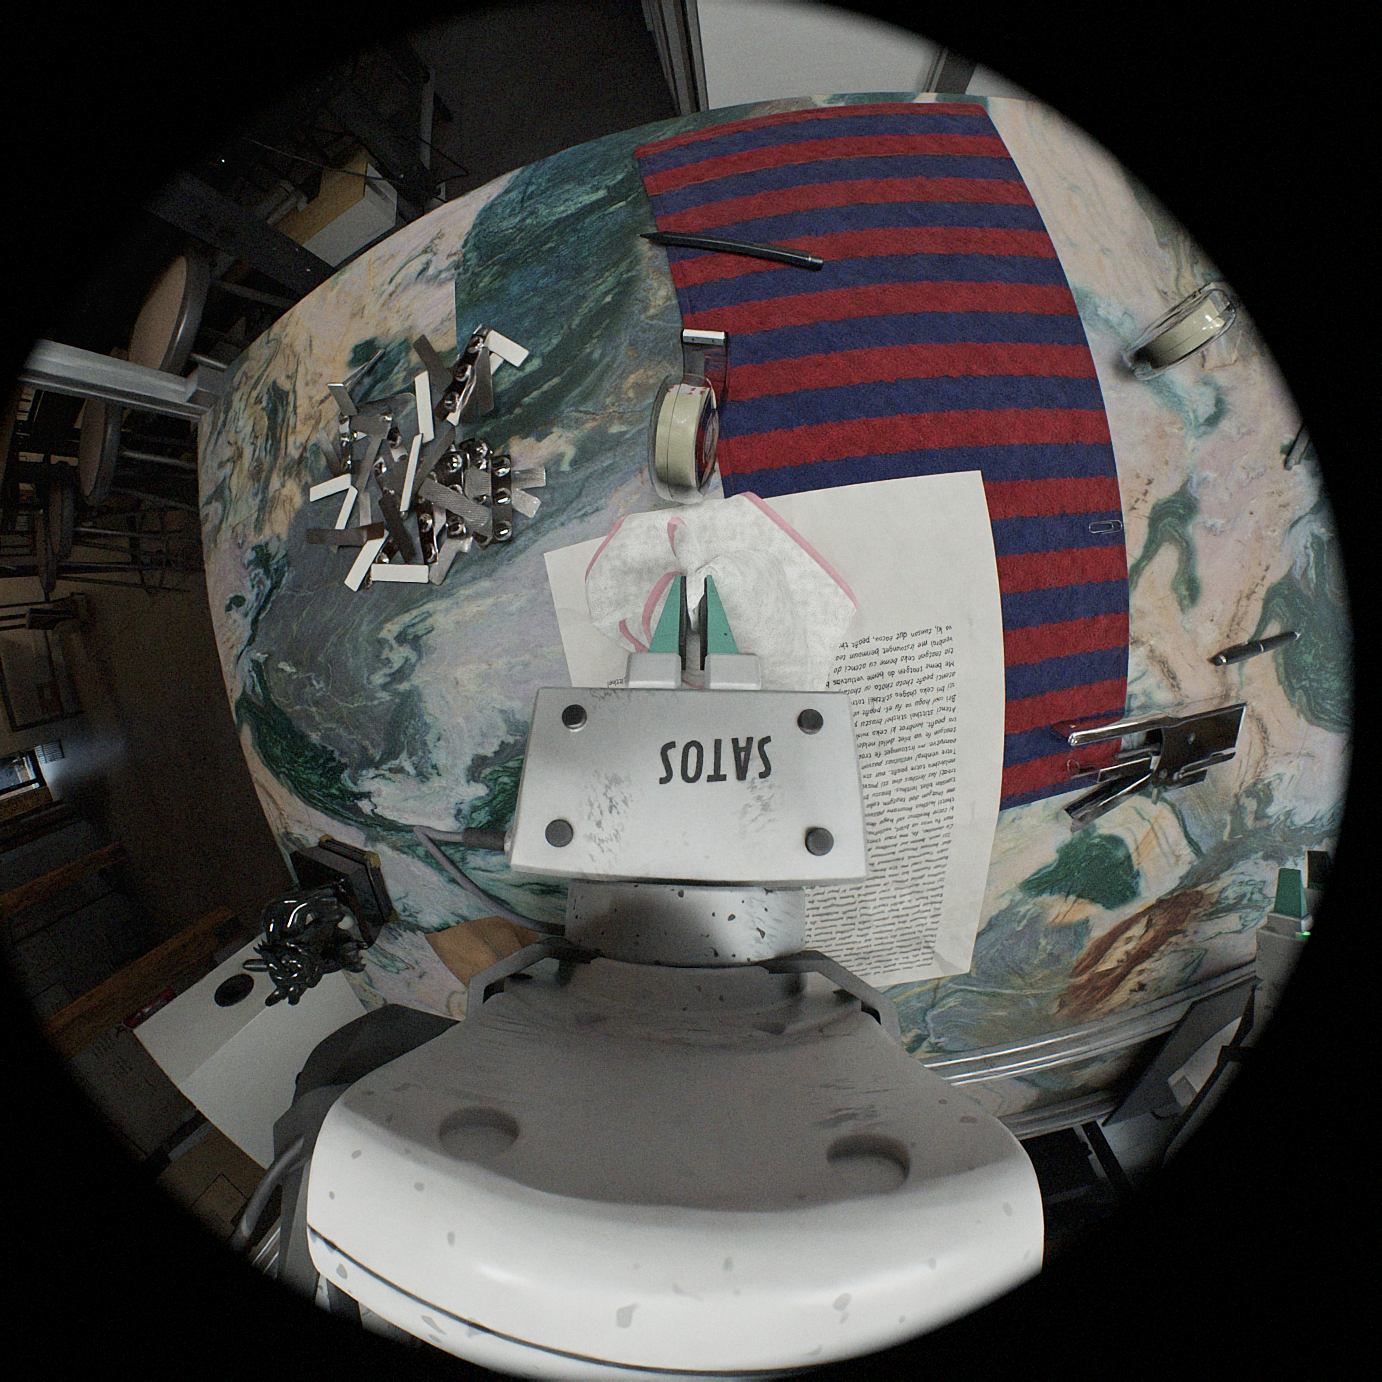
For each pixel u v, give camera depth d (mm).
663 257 213
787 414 222
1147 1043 247
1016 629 218
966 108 121
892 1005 63
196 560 1272
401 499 287
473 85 700
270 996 241
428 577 292
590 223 213
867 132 149
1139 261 125
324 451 295
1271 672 160
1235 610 165
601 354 239
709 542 246
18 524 2022
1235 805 188
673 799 88
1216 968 210
